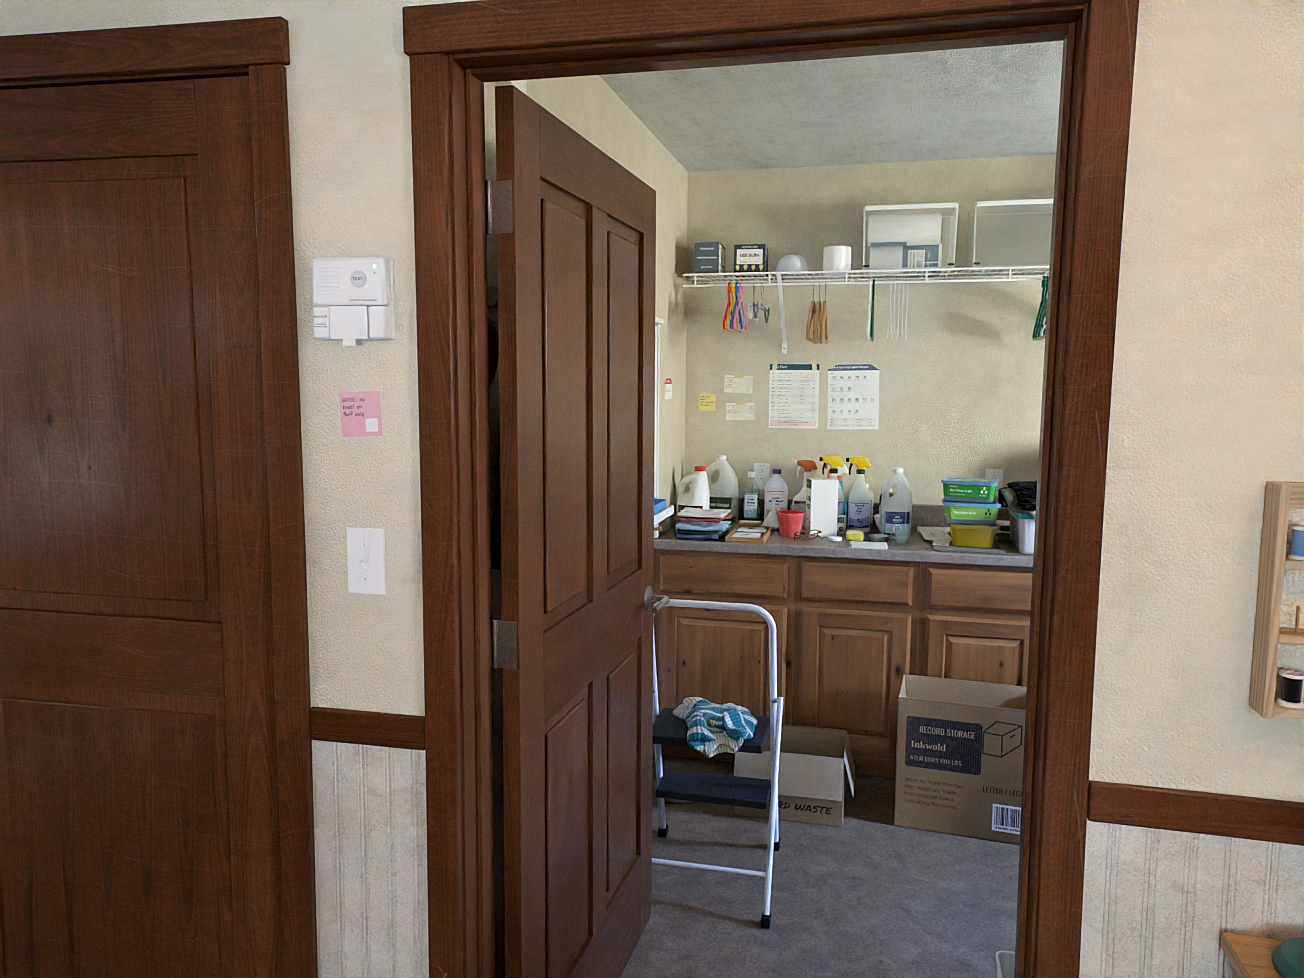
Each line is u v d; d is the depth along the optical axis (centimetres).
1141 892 139.9
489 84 208.7
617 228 222.6
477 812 168.7
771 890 288.3
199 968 181.1
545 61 150.6
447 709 160.5
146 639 175.4
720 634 369.7
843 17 134.1
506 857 178.0
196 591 172.3
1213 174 127.7
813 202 404.8
